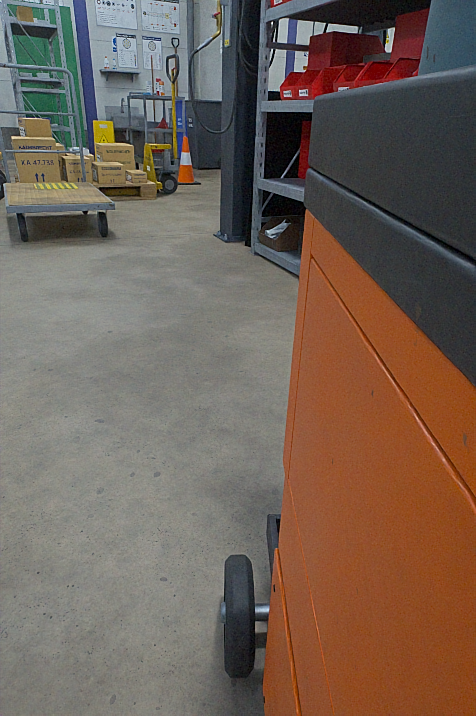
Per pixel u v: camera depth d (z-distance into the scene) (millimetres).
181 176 5652
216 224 3657
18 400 1366
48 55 6768
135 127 6058
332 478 256
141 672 717
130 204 4320
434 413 138
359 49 2399
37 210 2846
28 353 1630
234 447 1201
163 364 1588
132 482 1077
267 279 2458
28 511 992
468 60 372
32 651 741
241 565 700
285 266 2564
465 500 121
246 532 958
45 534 940
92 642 754
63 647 747
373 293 192
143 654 740
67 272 2455
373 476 190
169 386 1461
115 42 7403
